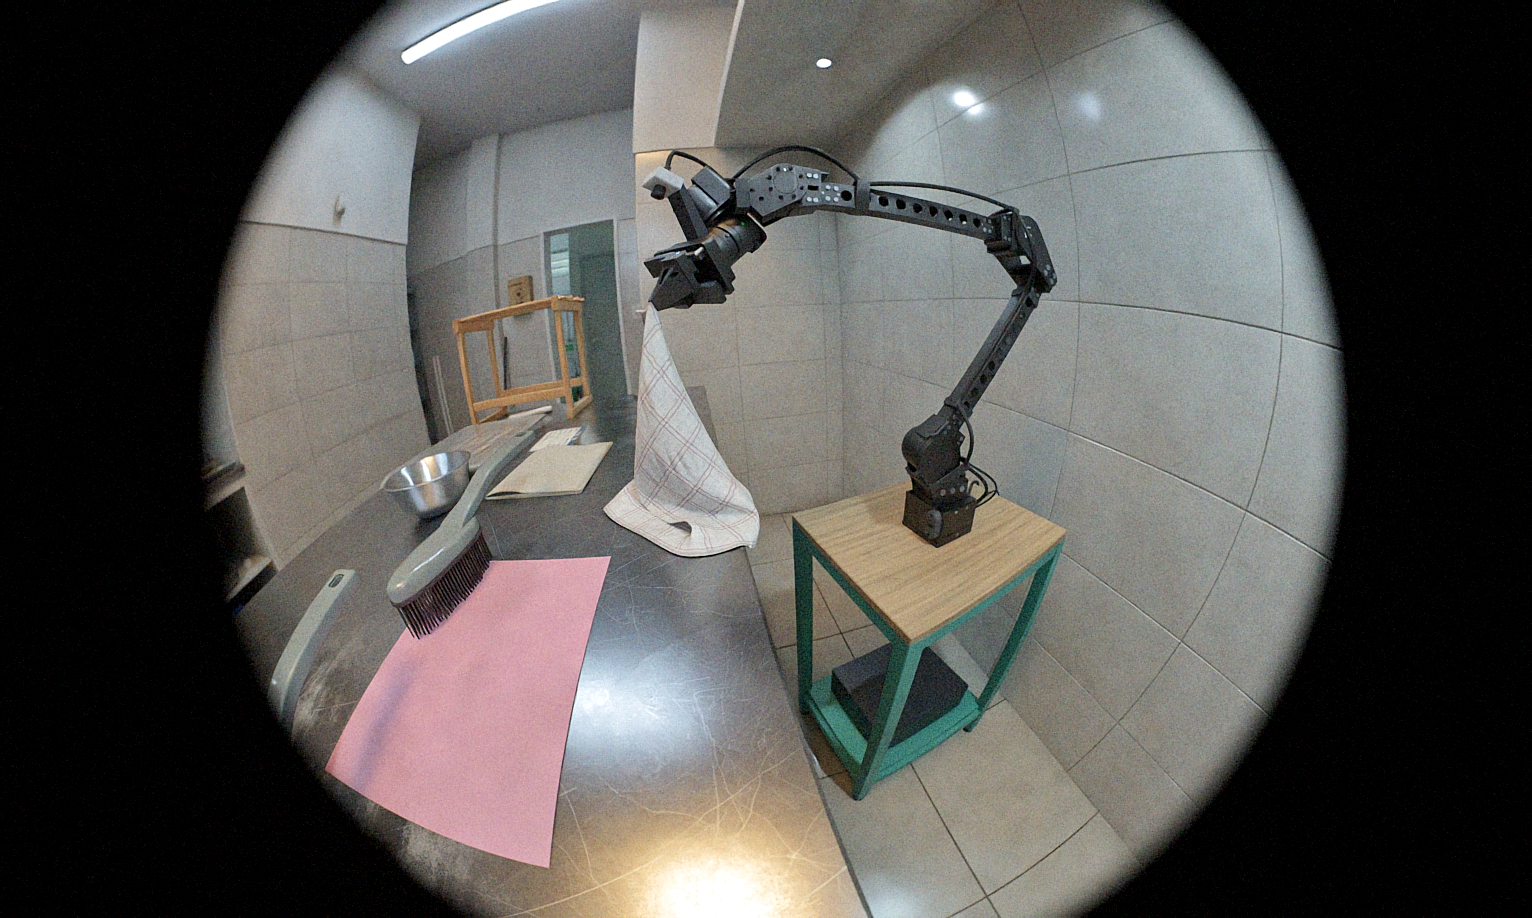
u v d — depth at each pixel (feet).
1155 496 1.415
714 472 1.331
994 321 2.768
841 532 2.065
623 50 4.619
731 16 3.926
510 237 7.401
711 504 1.349
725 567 1.084
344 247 2.872
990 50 1.646
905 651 1.301
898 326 4.379
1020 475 2.681
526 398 2.970
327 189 1.978
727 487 1.339
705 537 1.179
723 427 6.192
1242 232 0.566
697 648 0.774
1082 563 1.996
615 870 0.250
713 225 1.349
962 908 0.775
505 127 5.979
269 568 1.342
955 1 1.419
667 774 0.455
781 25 2.076
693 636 0.812
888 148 3.630
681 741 0.529
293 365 2.117
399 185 3.908
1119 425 1.692
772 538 6.112
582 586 0.972
